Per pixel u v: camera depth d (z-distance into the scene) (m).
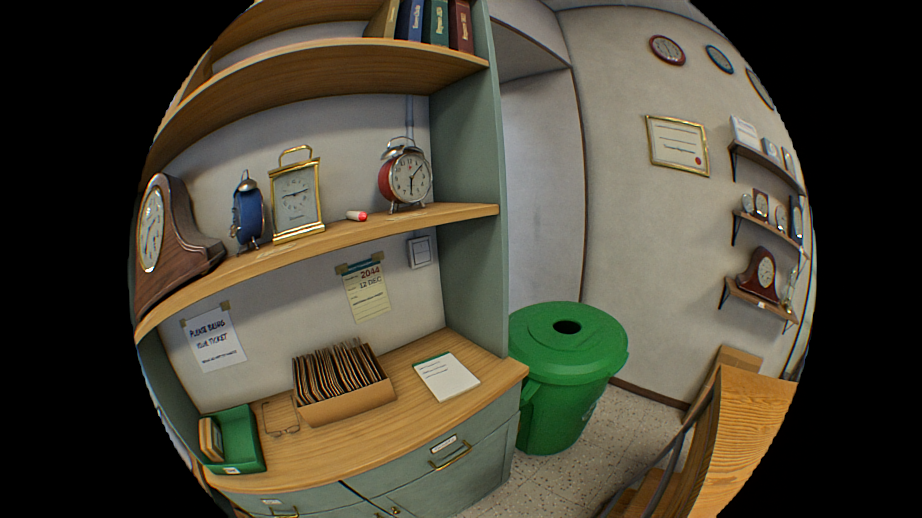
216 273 0.185
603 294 1.404
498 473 0.732
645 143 0.913
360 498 0.301
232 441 0.181
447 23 0.298
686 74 0.440
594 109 1.061
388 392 0.460
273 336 0.413
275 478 0.174
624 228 1.192
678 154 0.772
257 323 0.379
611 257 1.306
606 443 0.986
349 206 0.499
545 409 0.858
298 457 0.261
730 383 0.207
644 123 0.862
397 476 0.363
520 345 0.908
